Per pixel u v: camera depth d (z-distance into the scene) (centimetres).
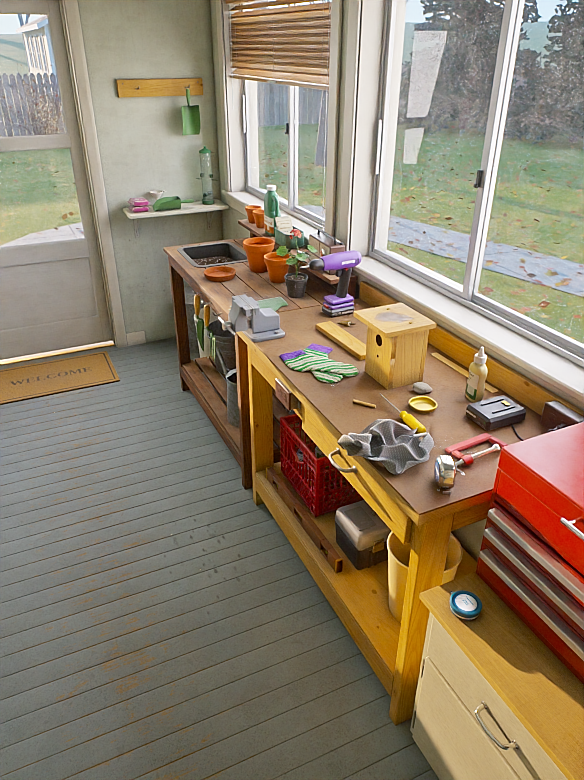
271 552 248.2
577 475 123.7
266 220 306.1
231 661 204.3
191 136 374.4
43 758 176.4
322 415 174.9
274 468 265.8
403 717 184.6
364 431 161.4
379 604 201.4
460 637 134.8
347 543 215.6
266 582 234.3
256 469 263.4
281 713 188.5
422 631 166.7
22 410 343.8
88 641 210.9
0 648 208.4
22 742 180.4
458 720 145.4
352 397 182.6
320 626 216.7
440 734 155.1
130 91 347.4
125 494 279.9
